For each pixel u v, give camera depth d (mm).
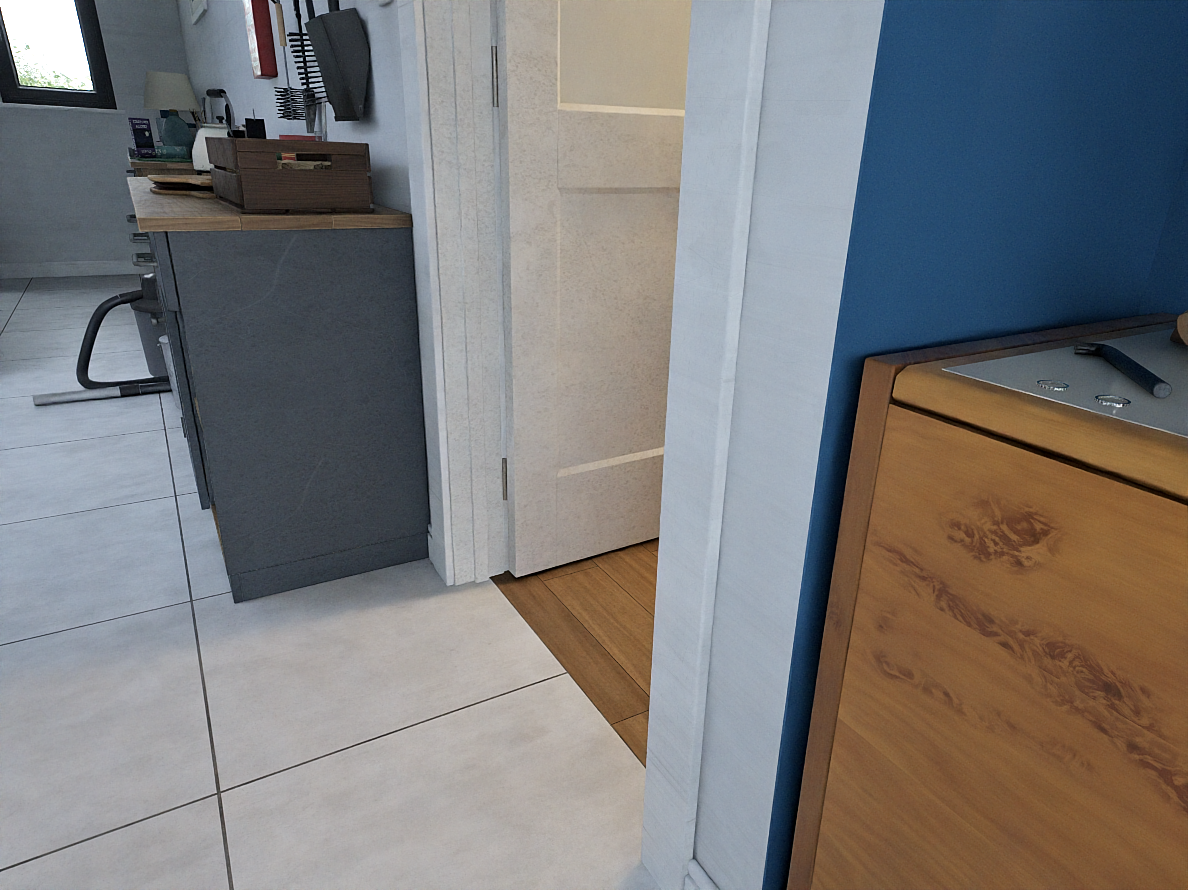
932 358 623
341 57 1638
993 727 578
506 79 1399
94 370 3262
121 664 1473
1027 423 517
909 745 651
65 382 3097
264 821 1144
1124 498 472
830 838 759
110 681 1428
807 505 707
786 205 670
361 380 1642
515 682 1442
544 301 1581
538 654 1523
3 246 5103
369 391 1658
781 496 736
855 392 677
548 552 1798
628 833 1135
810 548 717
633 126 1562
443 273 1502
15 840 1113
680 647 906
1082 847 534
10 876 1062
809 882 797
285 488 1637
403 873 1067
